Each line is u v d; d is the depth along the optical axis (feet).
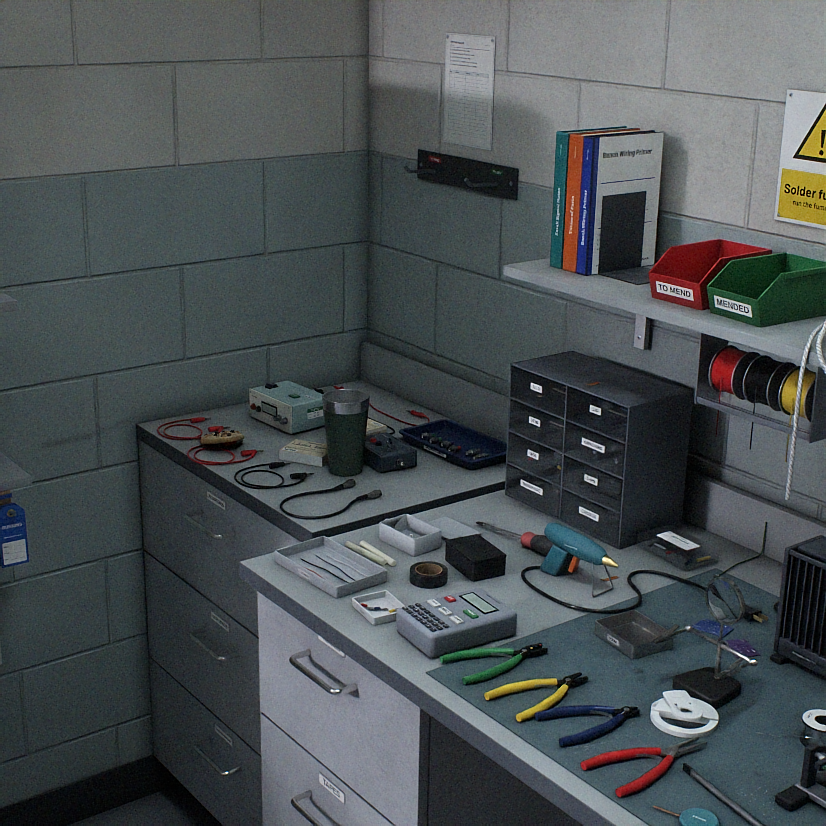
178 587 9.161
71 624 9.381
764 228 7.055
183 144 8.922
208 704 9.103
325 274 9.877
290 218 9.570
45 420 8.856
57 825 9.736
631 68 7.607
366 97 9.682
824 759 5.095
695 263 6.970
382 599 6.755
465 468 8.534
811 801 5.184
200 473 8.557
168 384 9.336
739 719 5.739
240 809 8.986
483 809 6.620
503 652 6.208
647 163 7.330
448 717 5.807
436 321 9.511
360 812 6.796
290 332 9.828
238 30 8.941
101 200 8.682
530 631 6.474
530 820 6.862
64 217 8.563
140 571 9.604
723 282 6.543
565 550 6.967
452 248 9.216
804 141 6.745
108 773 9.882
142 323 9.091
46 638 9.293
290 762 7.325
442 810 6.442
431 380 9.550
